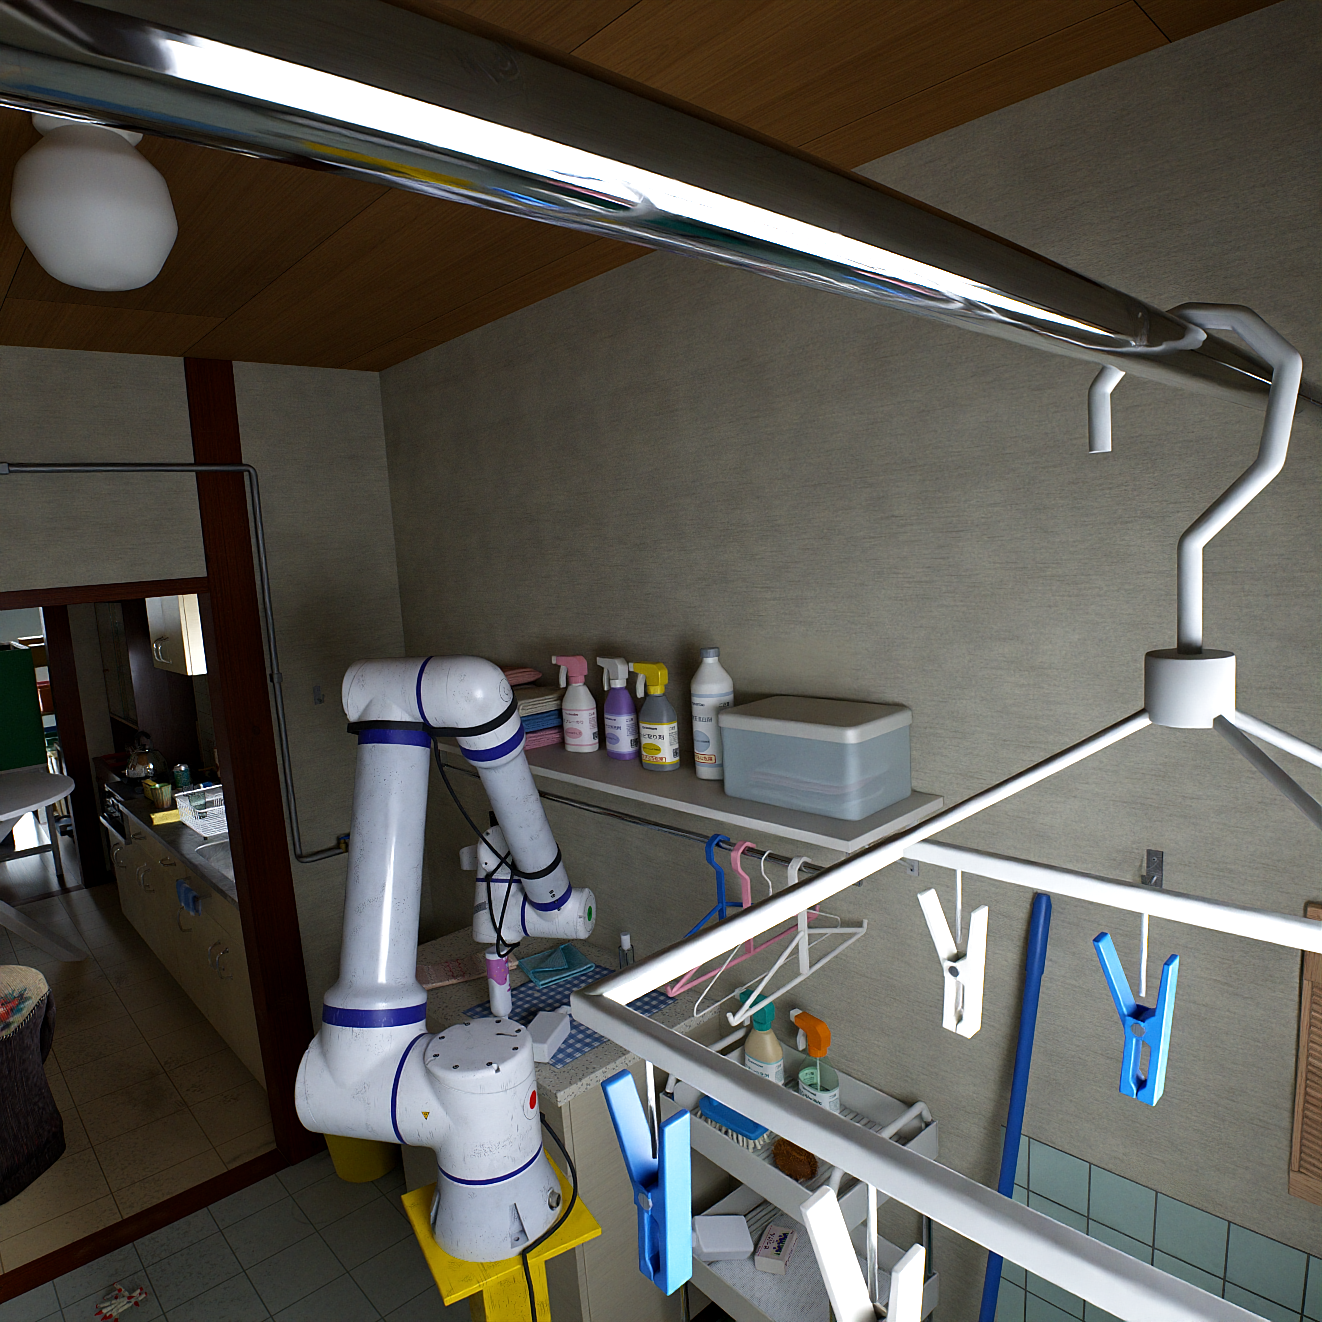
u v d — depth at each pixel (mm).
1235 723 223
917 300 123
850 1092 1639
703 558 1770
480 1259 1198
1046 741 1298
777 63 1070
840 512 1515
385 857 1339
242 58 57
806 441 1547
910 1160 194
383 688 1393
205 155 1193
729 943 325
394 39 63
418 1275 2149
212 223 1435
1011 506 1291
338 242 1576
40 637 7074
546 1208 1250
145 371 2240
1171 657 220
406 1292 2096
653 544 1873
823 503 1539
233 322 2023
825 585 1559
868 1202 204
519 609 2280
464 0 900
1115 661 1209
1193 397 1093
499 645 2373
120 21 52
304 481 2545
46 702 6769
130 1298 2045
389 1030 1275
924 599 1418
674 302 1736
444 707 1373
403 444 2625
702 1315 1931
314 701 2592
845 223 103
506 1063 1210
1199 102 1037
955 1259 1531
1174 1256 1238
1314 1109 1069
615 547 1966
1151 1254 1263
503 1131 1208
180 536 2321
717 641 1772
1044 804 1312
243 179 1282
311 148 65
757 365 1605
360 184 1338
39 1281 2145
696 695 1621
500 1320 1258
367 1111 1232
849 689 1550
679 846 1939
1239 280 1036
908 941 1525
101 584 2193
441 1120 1204
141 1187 2505
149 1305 2069
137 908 4124
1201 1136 1194
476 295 1972
